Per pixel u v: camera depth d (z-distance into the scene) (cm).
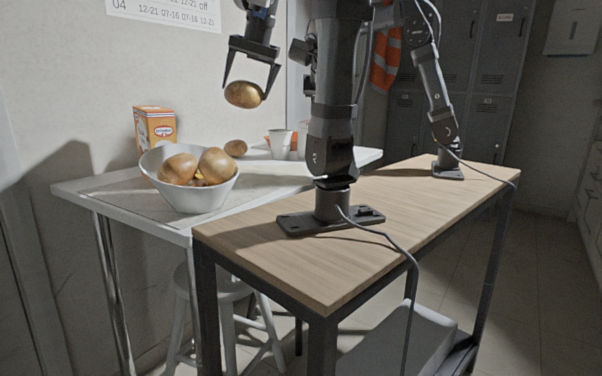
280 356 118.4
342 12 47.1
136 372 116.3
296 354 128.5
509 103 230.9
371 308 157.1
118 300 94.9
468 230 243.5
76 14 82.2
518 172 98.8
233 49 74.2
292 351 131.0
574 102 245.9
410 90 262.7
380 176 89.8
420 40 86.1
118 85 93.6
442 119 90.8
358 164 117.2
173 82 107.8
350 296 41.3
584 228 205.7
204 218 65.4
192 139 118.2
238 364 124.4
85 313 97.8
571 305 163.3
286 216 59.7
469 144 250.5
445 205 70.0
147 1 95.9
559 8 227.4
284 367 121.0
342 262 47.0
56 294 90.2
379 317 151.2
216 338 63.2
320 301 38.6
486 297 113.1
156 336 121.2
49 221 85.6
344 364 93.9
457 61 240.9
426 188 80.8
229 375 94.4
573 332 145.4
